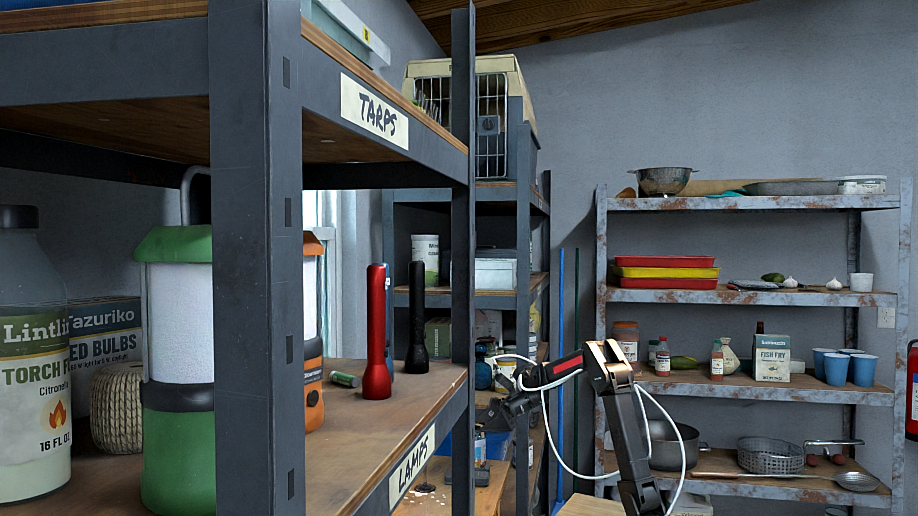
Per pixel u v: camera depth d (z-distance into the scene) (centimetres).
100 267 84.8
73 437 56.6
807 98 271.8
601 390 134.9
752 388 239.3
